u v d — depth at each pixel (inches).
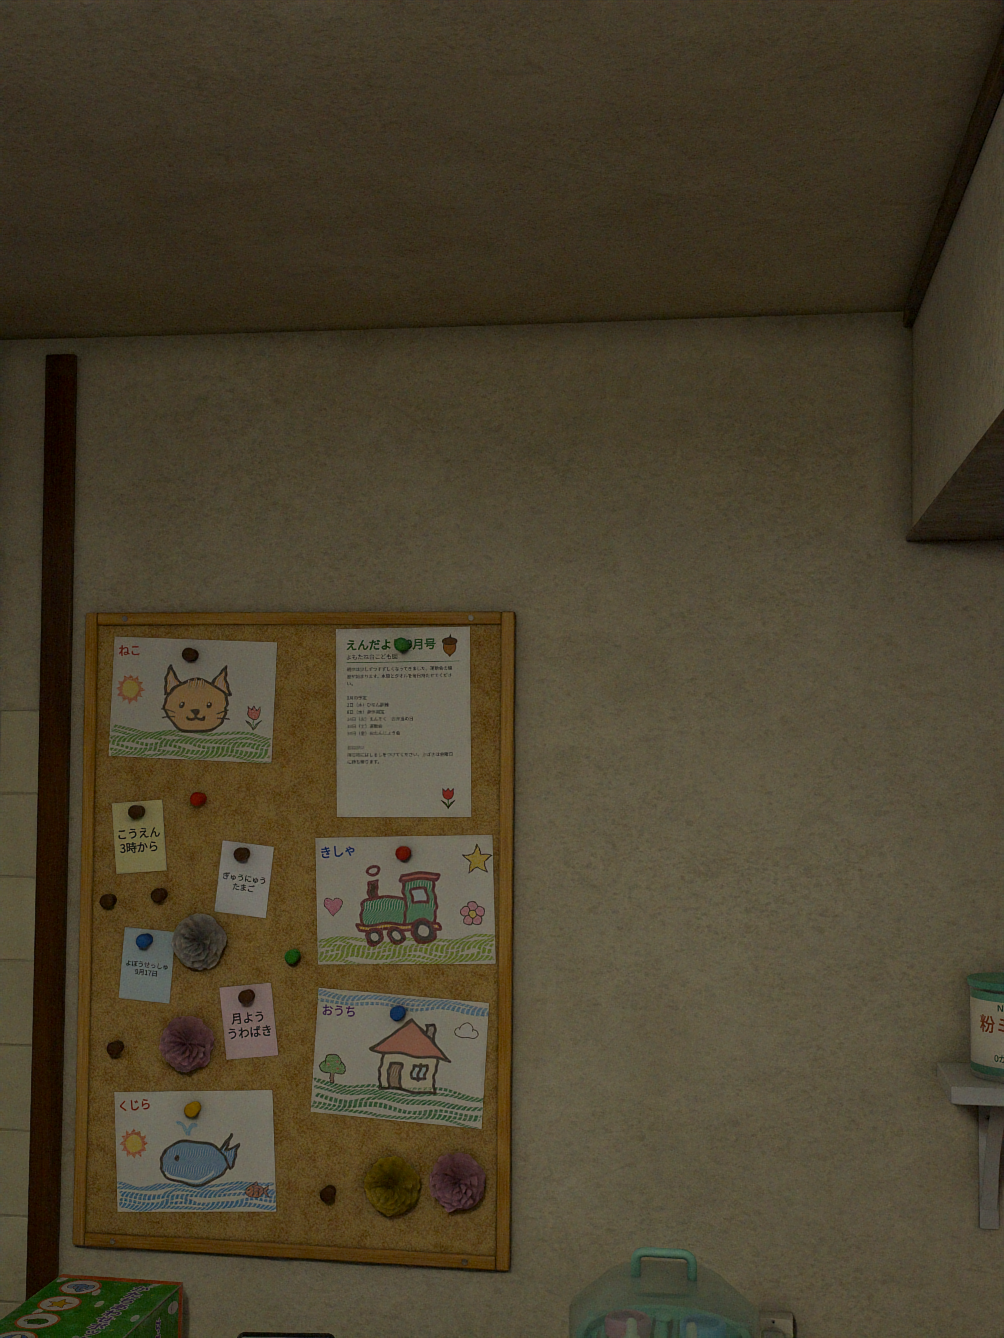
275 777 89.04
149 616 90.32
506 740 86.82
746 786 85.40
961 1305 82.68
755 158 62.71
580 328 87.77
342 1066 87.77
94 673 90.72
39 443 92.52
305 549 89.76
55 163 64.03
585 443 87.48
